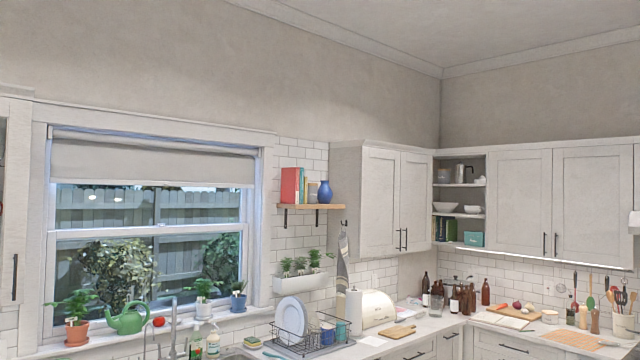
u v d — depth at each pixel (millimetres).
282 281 2639
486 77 3760
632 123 2956
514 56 3532
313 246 2962
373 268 3396
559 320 3178
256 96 2653
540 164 3092
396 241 3075
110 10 2076
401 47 3469
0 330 1770
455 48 3461
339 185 2974
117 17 2098
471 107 3855
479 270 3731
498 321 3072
